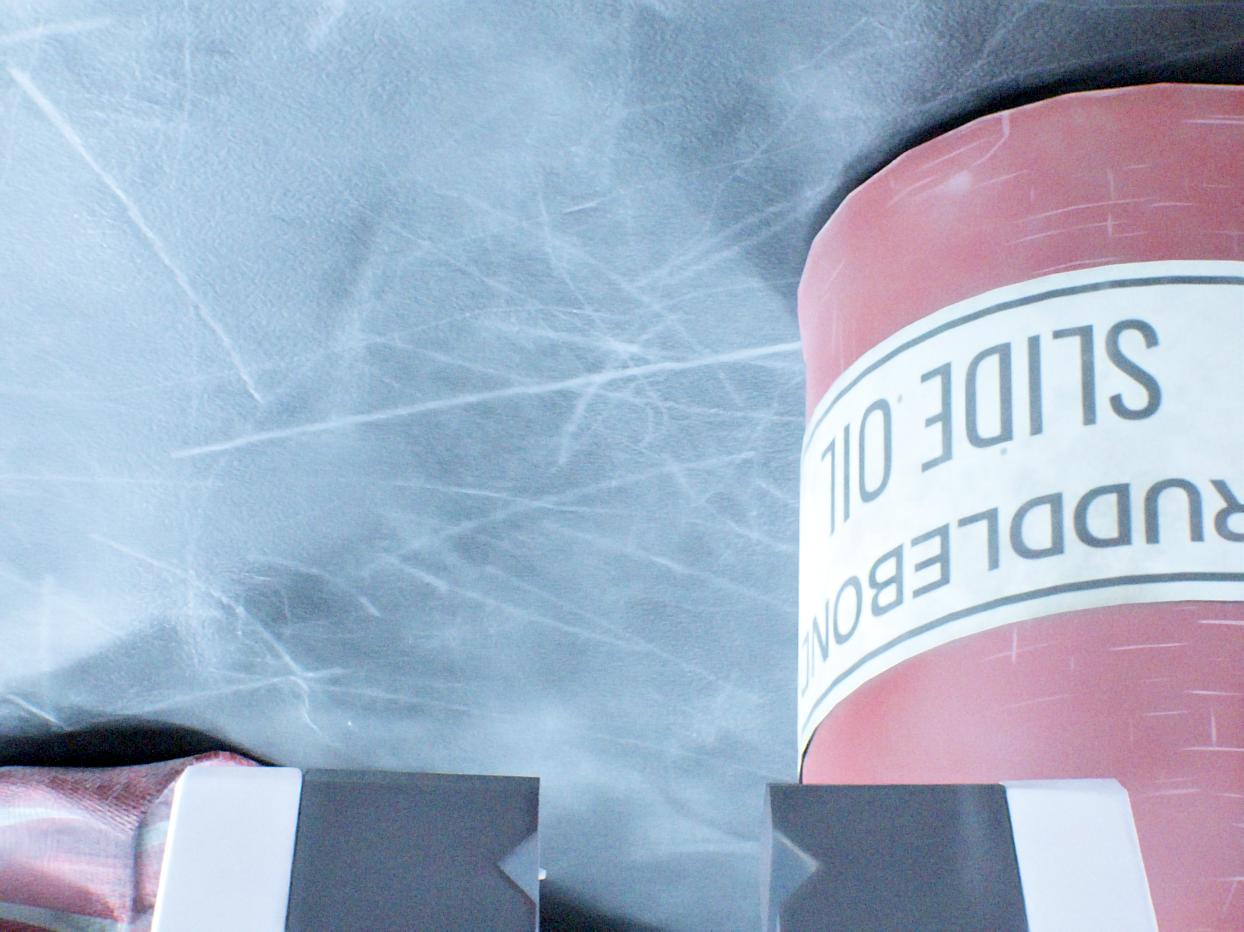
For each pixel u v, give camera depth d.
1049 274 0.350
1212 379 0.340
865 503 0.355
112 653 0.482
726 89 0.362
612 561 0.453
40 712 0.499
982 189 0.359
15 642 0.480
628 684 0.485
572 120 0.368
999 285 0.352
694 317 0.401
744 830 0.527
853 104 0.363
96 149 0.375
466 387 0.416
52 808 0.508
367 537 0.450
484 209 0.383
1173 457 0.336
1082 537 0.335
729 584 0.458
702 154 0.372
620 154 0.373
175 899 0.129
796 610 0.464
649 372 0.412
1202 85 0.355
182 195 0.382
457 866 0.131
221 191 0.381
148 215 0.386
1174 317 0.343
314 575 0.459
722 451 0.427
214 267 0.395
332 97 0.365
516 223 0.385
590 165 0.375
